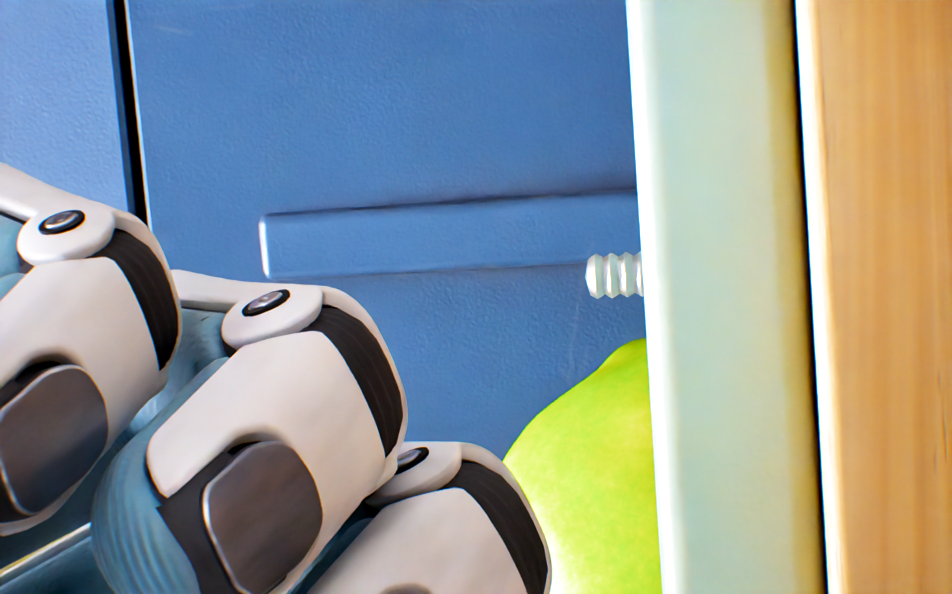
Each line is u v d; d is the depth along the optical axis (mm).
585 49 414
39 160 430
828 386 209
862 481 209
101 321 155
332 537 176
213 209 425
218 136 423
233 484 150
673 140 226
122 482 151
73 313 154
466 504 170
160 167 425
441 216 418
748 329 227
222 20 419
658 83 226
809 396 228
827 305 208
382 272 422
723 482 229
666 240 228
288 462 153
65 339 152
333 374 162
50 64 426
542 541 179
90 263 158
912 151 206
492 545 169
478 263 419
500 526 172
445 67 417
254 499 151
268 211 424
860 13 205
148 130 424
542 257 417
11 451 146
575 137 417
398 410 169
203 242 426
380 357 168
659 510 232
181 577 149
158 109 423
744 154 226
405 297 425
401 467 173
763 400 228
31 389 147
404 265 421
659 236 228
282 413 156
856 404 209
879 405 208
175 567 149
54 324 152
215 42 420
